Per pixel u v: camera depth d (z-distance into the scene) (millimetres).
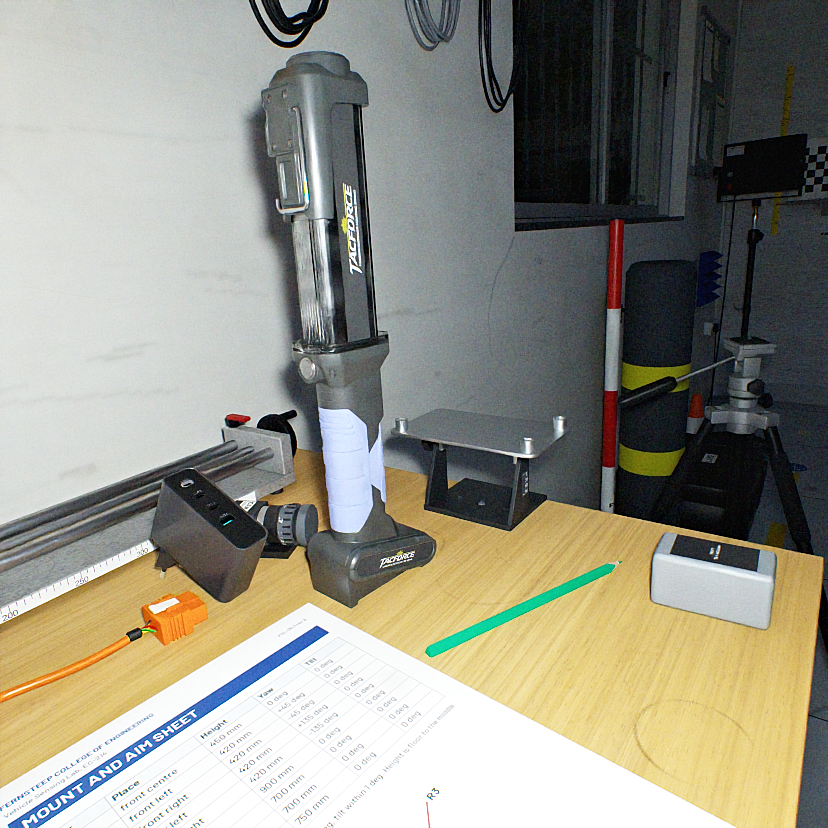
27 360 559
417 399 1087
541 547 492
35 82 538
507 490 591
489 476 1354
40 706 350
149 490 549
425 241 1051
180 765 304
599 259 1776
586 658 363
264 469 643
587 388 1819
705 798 271
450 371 1168
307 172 353
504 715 323
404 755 302
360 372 401
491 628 393
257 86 731
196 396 711
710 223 3031
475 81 1123
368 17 873
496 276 1275
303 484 647
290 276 808
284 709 336
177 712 338
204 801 283
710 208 2989
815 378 3305
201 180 684
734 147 2522
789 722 309
